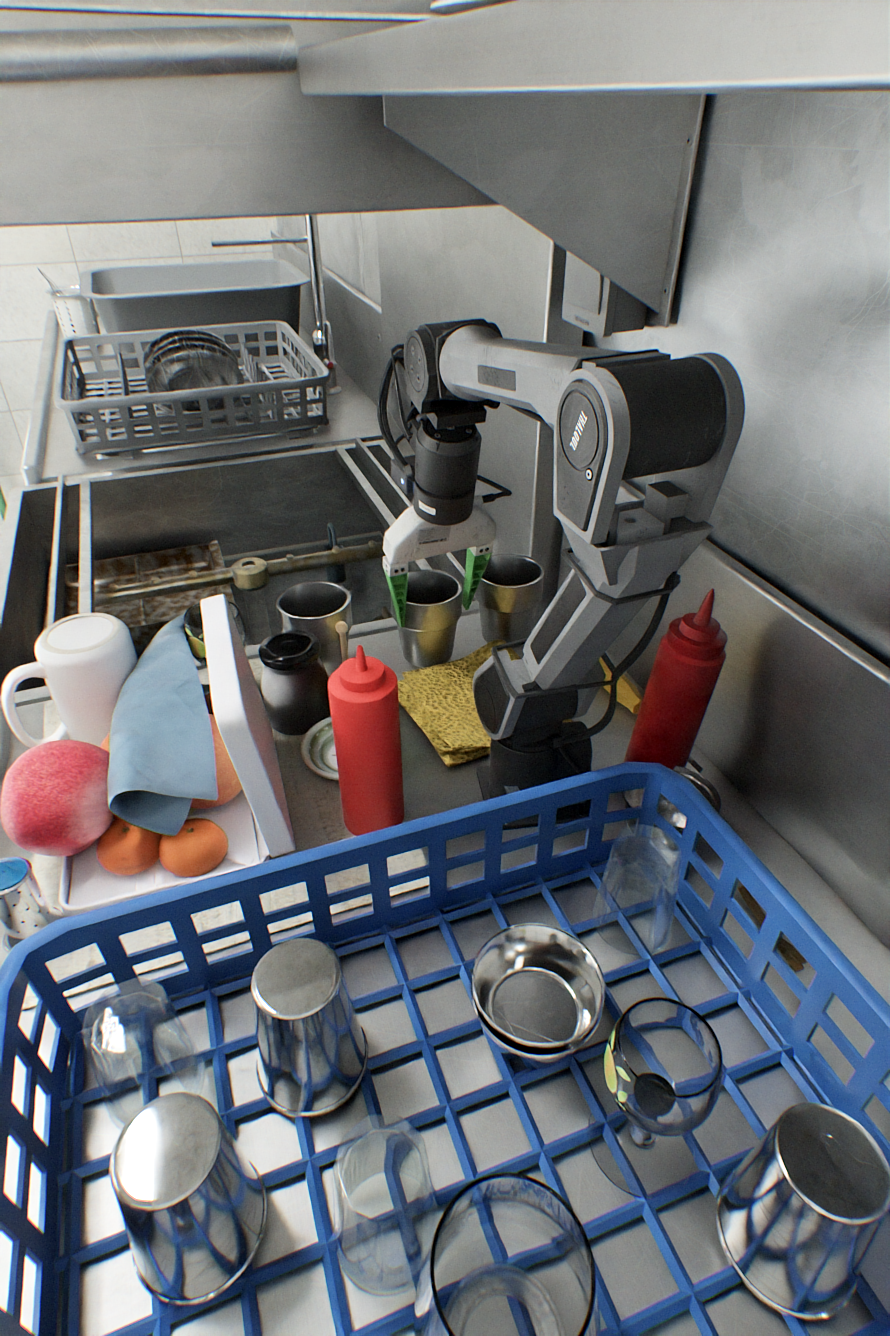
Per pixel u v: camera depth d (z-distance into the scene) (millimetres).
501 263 902
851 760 597
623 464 403
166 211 652
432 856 591
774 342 610
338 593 871
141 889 635
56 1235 452
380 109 665
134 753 625
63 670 720
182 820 631
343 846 558
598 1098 509
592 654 554
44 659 722
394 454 730
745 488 674
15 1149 493
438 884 610
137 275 2062
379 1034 550
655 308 716
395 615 869
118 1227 459
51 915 609
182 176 643
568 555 484
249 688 649
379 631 979
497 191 615
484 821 592
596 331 751
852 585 587
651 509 469
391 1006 566
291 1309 428
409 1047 533
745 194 608
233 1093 518
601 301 732
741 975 574
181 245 2367
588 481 418
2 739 781
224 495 1452
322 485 1507
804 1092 512
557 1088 519
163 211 651
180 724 669
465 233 978
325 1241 445
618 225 663
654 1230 450
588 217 650
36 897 587
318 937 593
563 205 638
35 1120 507
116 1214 464
